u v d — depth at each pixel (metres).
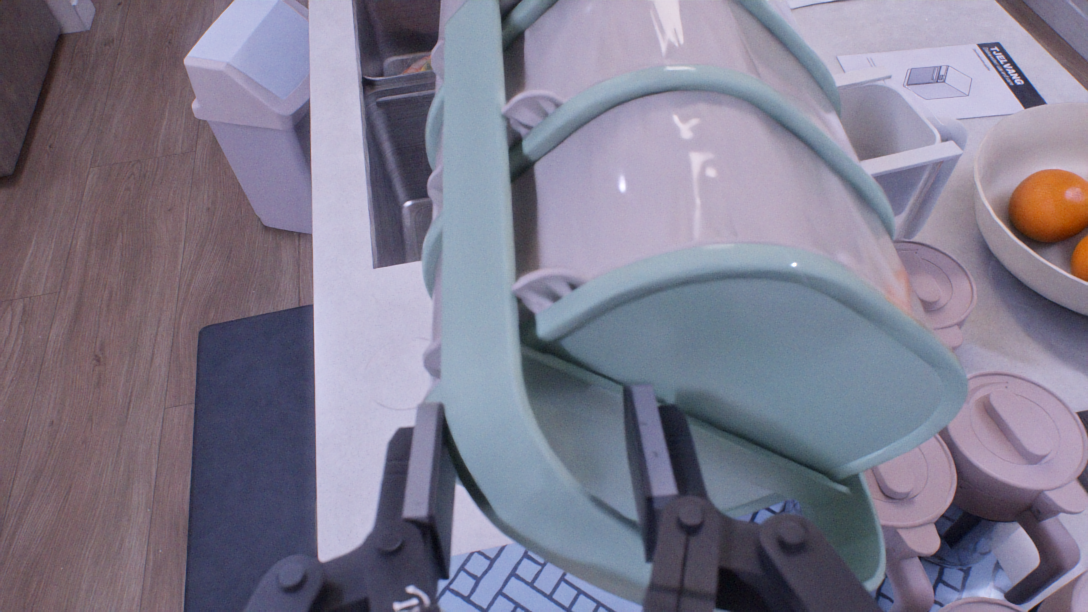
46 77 2.595
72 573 1.557
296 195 1.982
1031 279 0.712
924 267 0.592
